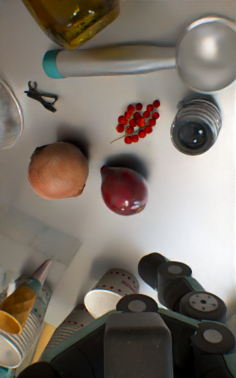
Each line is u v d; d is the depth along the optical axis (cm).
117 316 10.9
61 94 42.5
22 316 46.7
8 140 46.7
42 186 41.3
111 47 35.2
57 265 61.9
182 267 25.4
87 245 56.2
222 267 49.2
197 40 33.1
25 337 58.2
